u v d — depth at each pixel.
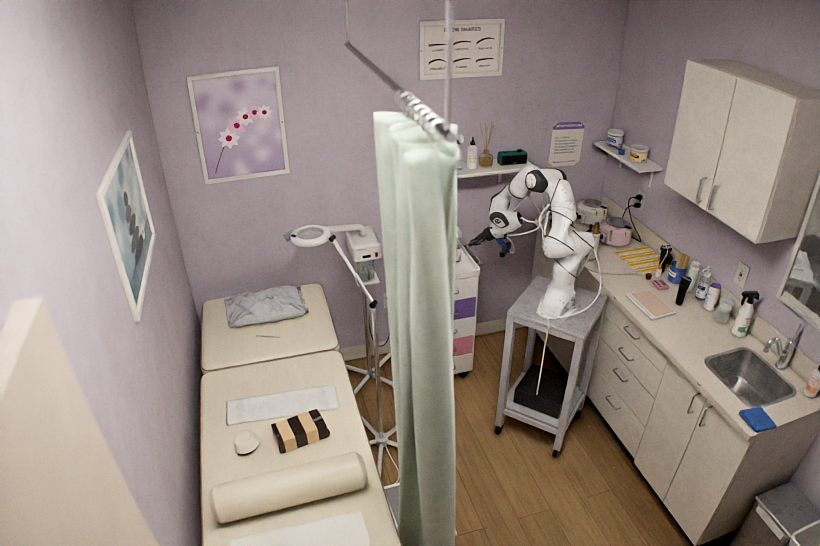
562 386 3.088
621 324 2.851
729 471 2.186
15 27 1.039
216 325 2.931
